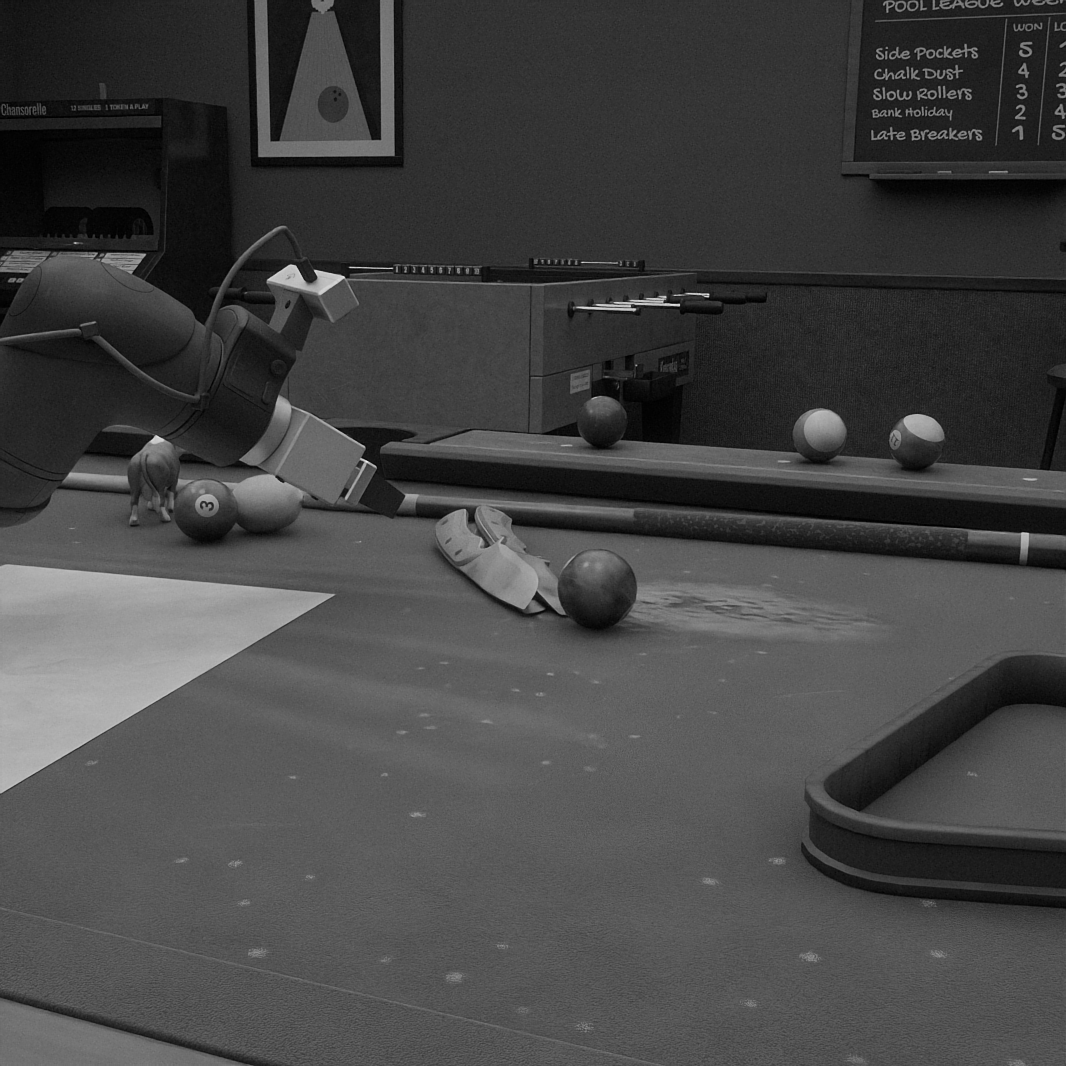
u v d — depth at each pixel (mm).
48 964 446
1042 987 521
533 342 3328
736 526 1261
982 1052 479
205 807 672
